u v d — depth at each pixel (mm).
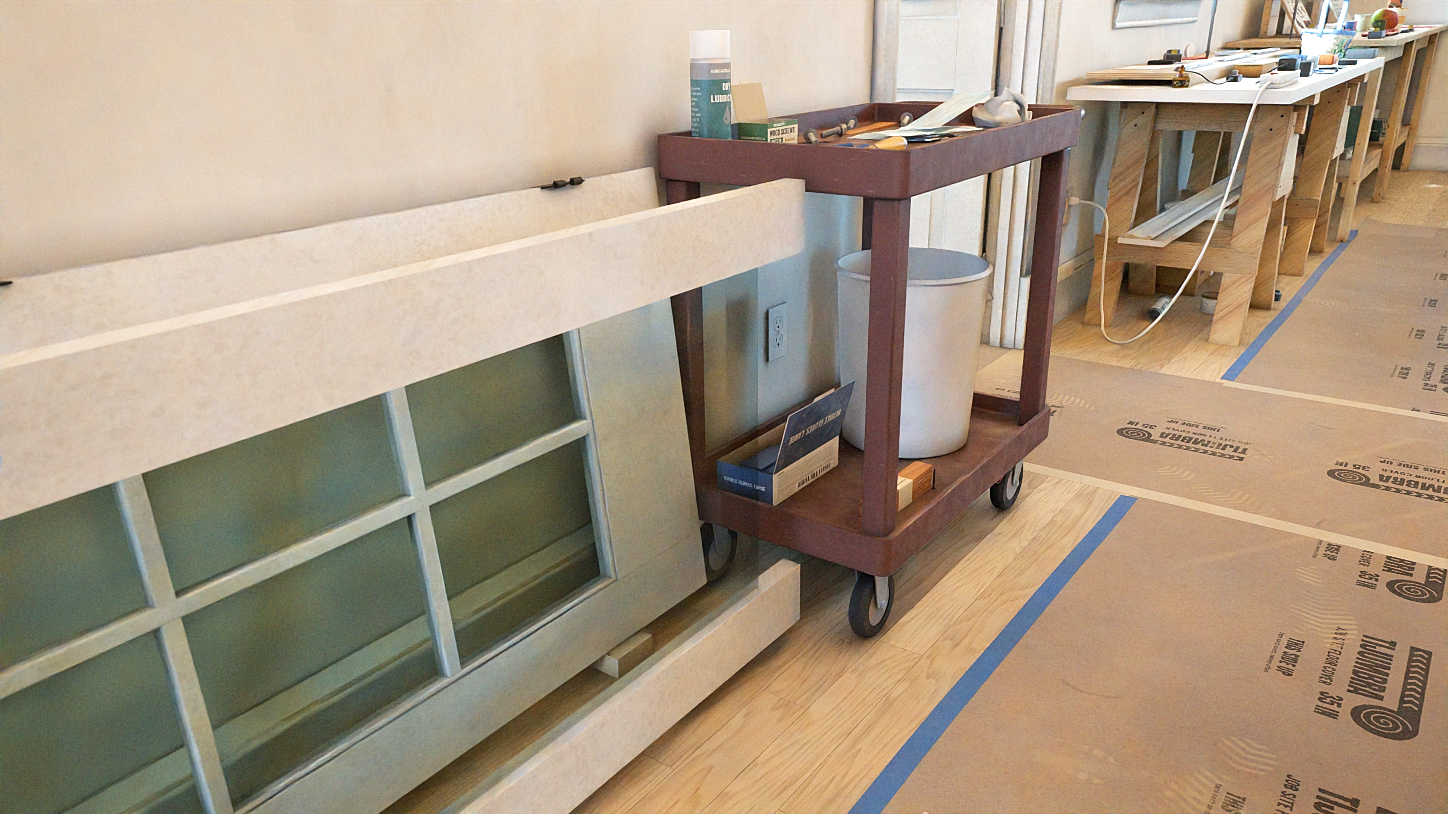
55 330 1042
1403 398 2903
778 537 1817
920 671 1735
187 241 1170
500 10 1458
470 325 1091
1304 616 1879
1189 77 3100
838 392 1954
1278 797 1454
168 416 854
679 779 1499
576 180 1566
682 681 1554
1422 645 1793
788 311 2228
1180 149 4614
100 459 818
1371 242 4786
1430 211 5450
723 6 1854
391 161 1361
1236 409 2844
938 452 2099
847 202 2343
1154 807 1437
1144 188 3775
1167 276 3993
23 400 767
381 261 1328
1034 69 3108
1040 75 3107
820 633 1845
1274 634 1826
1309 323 3598
